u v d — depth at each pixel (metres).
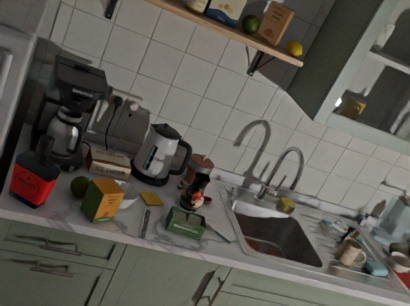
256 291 1.899
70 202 1.635
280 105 2.185
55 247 1.567
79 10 1.822
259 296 1.915
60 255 1.629
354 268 2.122
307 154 2.345
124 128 2.024
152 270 1.753
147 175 1.954
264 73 2.093
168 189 1.998
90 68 1.806
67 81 1.640
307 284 1.889
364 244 2.382
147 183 1.955
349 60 1.802
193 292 1.845
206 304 1.878
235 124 2.185
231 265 1.764
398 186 2.557
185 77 2.029
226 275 1.827
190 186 1.841
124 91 2.005
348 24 1.867
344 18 1.904
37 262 1.613
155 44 1.937
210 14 1.814
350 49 1.805
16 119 1.979
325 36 1.992
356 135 1.971
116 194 1.578
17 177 1.508
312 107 1.923
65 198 1.643
